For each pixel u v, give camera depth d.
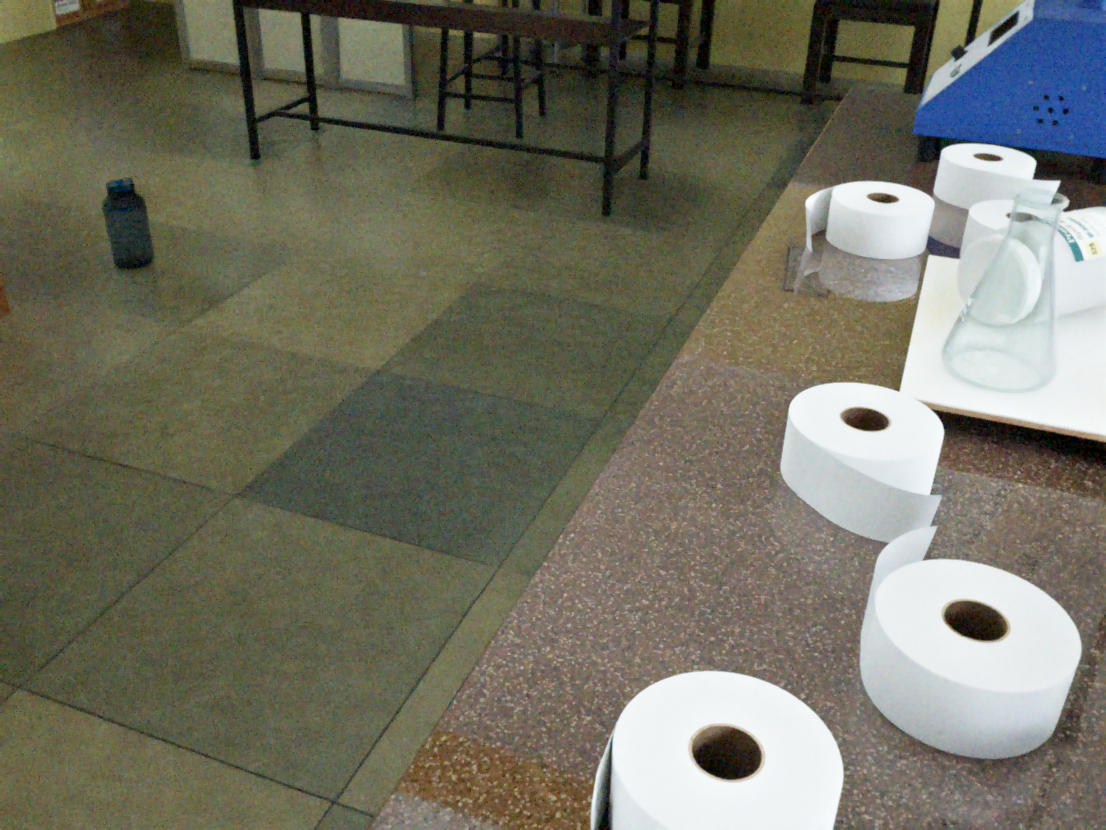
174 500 2.289
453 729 0.582
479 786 0.550
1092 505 0.771
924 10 4.683
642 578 0.692
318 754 1.716
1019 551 0.724
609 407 2.654
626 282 3.290
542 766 0.561
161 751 1.715
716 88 5.267
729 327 1.002
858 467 0.732
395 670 1.877
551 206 3.835
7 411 2.581
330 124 4.628
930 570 0.628
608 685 0.611
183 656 1.896
